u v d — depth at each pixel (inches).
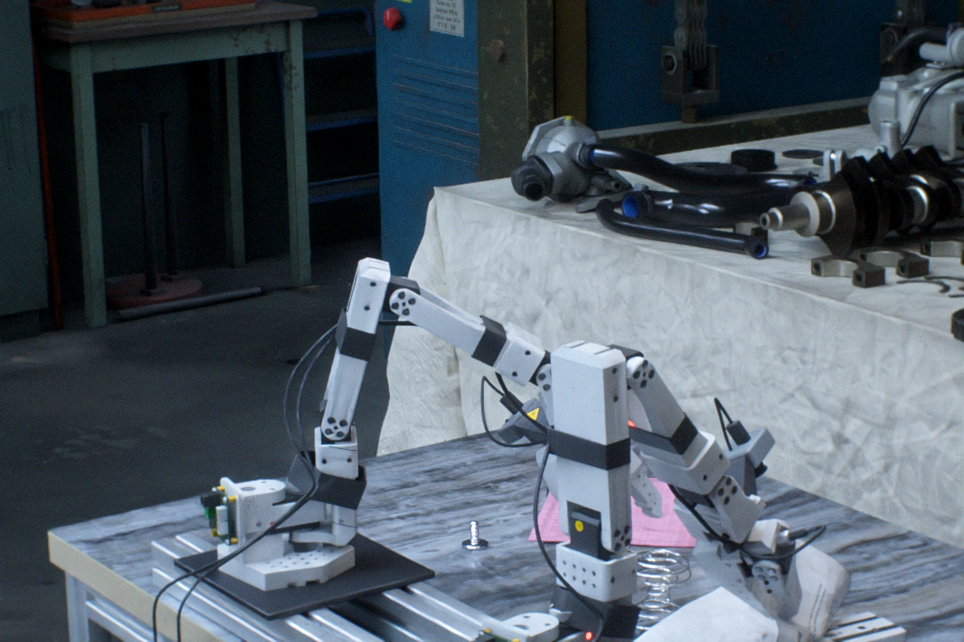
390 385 148.43
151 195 242.12
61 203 249.89
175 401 210.74
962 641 74.61
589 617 64.45
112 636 86.40
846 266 121.61
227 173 258.43
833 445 118.05
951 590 78.92
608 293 131.88
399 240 194.76
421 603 74.19
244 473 190.43
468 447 95.09
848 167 128.72
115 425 203.89
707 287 124.71
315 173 269.00
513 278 139.52
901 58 179.71
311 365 75.95
